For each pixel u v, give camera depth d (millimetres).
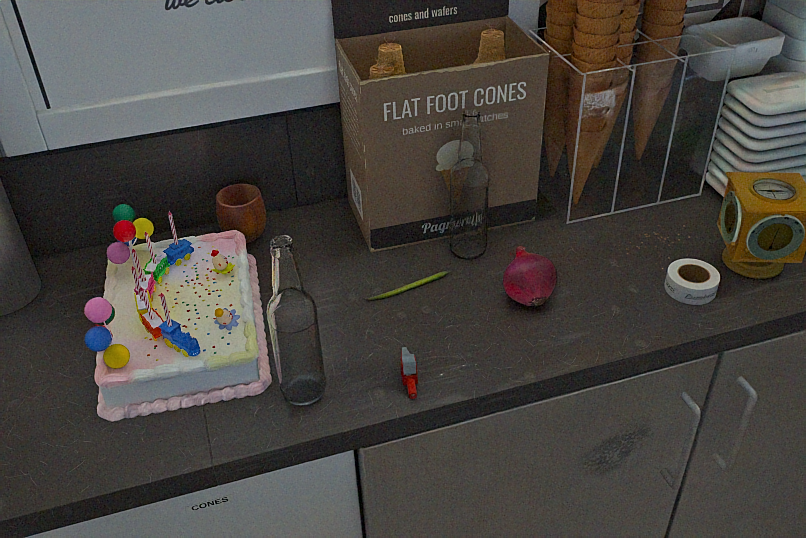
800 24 1358
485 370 1085
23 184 1240
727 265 1246
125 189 1297
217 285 1163
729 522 1490
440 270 1262
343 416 1027
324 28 1250
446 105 1181
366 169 1208
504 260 1278
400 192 1250
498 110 1211
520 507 1240
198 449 991
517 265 1151
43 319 1196
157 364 1036
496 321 1163
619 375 1114
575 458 1207
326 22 1246
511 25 1286
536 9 1326
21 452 996
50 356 1132
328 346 1131
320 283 1245
